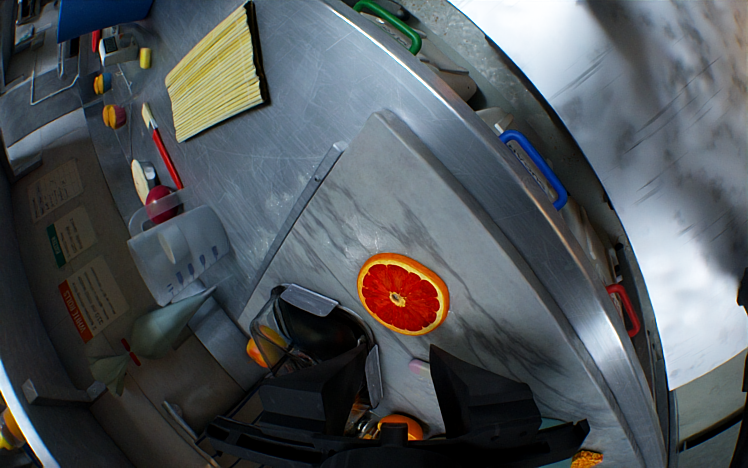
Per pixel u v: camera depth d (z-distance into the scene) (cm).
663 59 12.8
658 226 19.7
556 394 22.0
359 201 23.2
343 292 29.9
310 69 22.0
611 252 91.3
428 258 22.4
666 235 19.4
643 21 12.1
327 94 22.5
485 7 19.8
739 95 7.6
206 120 31.0
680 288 19.8
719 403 61.4
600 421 20.4
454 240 20.5
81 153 53.8
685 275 19.0
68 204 46.7
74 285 41.1
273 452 9.6
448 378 12.9
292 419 10.4
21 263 28.8
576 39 17.2
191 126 33.7
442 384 13.8
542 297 19.3
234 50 23.7
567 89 20.0
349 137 23.5
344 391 13.1
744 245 12.1
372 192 22.2
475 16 20.8
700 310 18.3
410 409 36.0
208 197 41.2
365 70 19.9
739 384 48.3
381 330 29.8
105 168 57.2
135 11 26.8
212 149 34.8
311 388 10.4
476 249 20.0
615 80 17.0
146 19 31.1
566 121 21.5
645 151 18.0
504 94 89.1
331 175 23.4
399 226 22.4
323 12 18.7
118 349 43.4
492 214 20.4
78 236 46.3
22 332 18.0
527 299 19.5
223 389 55.2
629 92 16.6
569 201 77.6
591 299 18.7
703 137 13.1
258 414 51.3
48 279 35.9
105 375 30.3
